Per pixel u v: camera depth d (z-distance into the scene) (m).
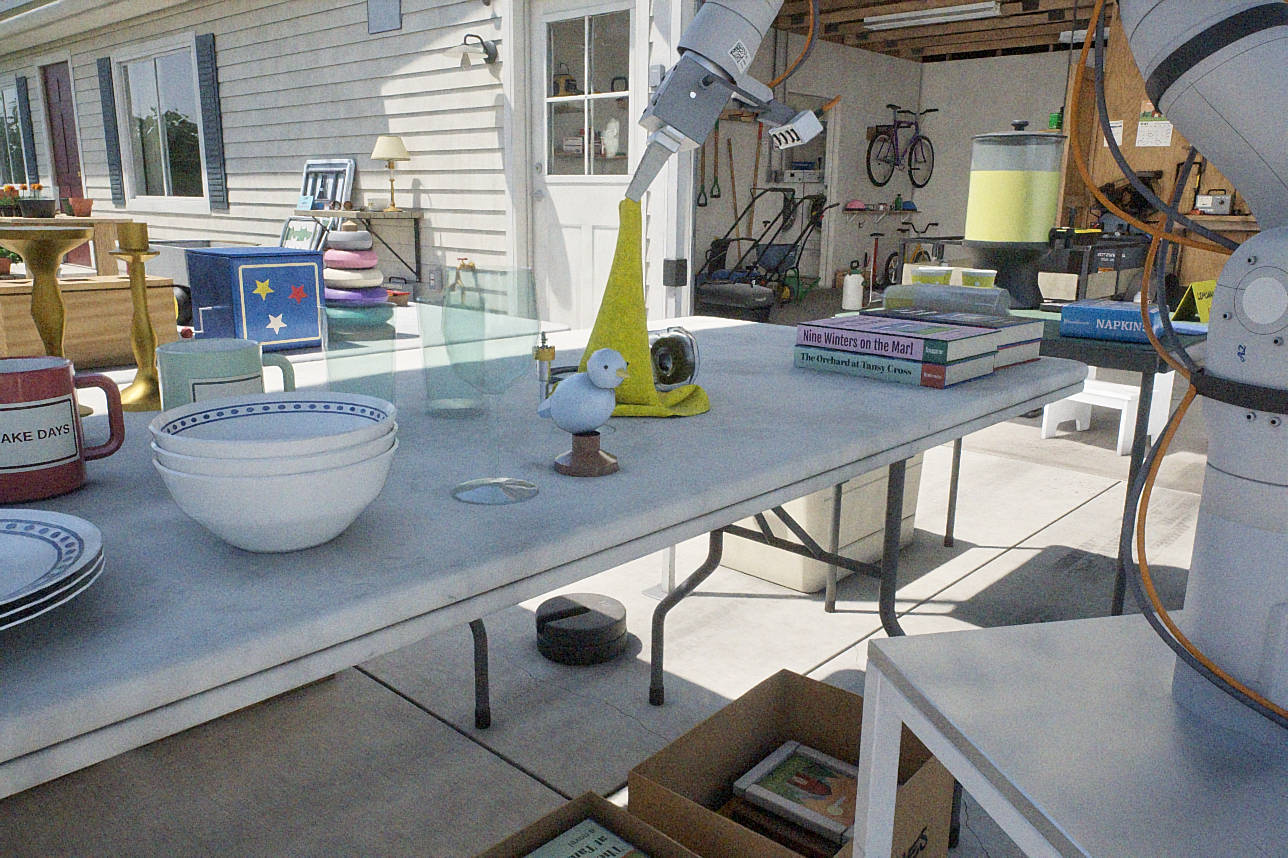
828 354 1.284
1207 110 0.655
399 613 0.562
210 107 7.735
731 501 0.790
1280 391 0.591
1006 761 0.606
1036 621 2.289
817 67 10.090
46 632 0.497
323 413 0.691
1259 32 0.629
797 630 2.221
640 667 2.035
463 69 5.282
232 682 0.498
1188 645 0.633
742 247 9.665
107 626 0.505
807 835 1.336
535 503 0.718
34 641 0.487
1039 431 4.206
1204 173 7.686
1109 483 3.435
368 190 6.446
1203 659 0.631
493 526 0.667
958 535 2.873
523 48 5.303
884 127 11.263
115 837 1.476
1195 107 0.660
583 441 0.797
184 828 1.499
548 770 1.664
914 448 1.025
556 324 1.731
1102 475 3.537
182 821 1.516
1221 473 0.636
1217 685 0.628
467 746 1.733
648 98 4.669
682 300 4.871
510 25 5.238
